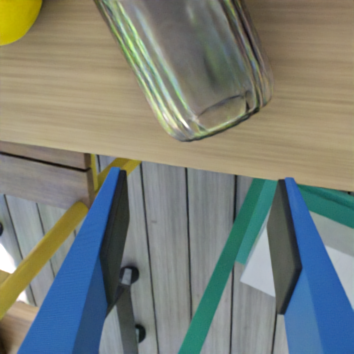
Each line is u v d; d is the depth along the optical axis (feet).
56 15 0.868
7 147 2.472
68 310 0.285
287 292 0.347
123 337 4.743
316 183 0.834
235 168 0.885
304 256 0.328
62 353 0.261
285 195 0.386
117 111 0.925
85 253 0.323
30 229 5.149
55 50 0.909
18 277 2.000
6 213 5.174
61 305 0.287
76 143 1.011
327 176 0.819
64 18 0.864
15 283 1.974
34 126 1.035
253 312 4.439
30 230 5.158
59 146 1.036
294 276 0.332
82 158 2.298
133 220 4.441
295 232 0.353
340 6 0.674
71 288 0.298
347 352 0.268
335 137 0.777
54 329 0.273
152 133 0.919
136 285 4.916
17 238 5.335
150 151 0.943
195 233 4.216
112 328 5.499
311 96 0.758
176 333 5.066
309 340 0.297
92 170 2.405
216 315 4.665
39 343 0.266
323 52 0.716
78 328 0.275
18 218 5.134
